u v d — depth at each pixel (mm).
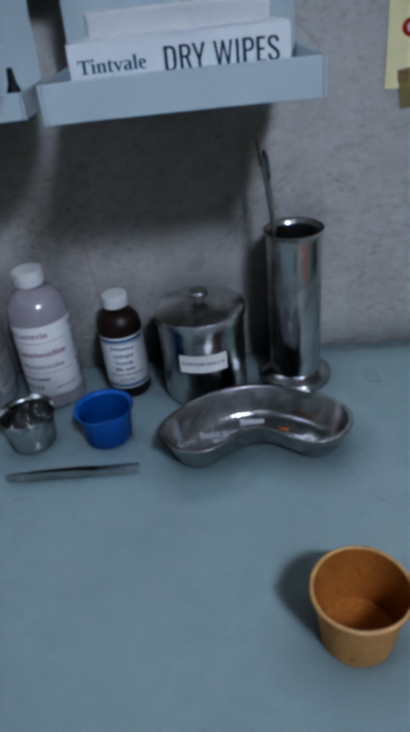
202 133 637
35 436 639
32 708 414
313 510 547
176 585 492
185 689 417
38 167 654
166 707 407
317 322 675
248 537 528
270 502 561
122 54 430
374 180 667
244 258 717
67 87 431
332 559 437
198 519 552
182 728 394
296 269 627
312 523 534
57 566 520
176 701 410
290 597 472
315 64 425
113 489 596
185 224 693
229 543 524
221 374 674
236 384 695
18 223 689
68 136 636
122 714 405
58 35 582
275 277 643
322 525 531
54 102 437
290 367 696
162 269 723
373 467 586
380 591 444
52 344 677
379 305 754
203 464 604
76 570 515
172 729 394
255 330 772
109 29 460
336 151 649
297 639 441
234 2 448
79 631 464
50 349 678
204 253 713
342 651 410
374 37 587
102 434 632
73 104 438
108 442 640
